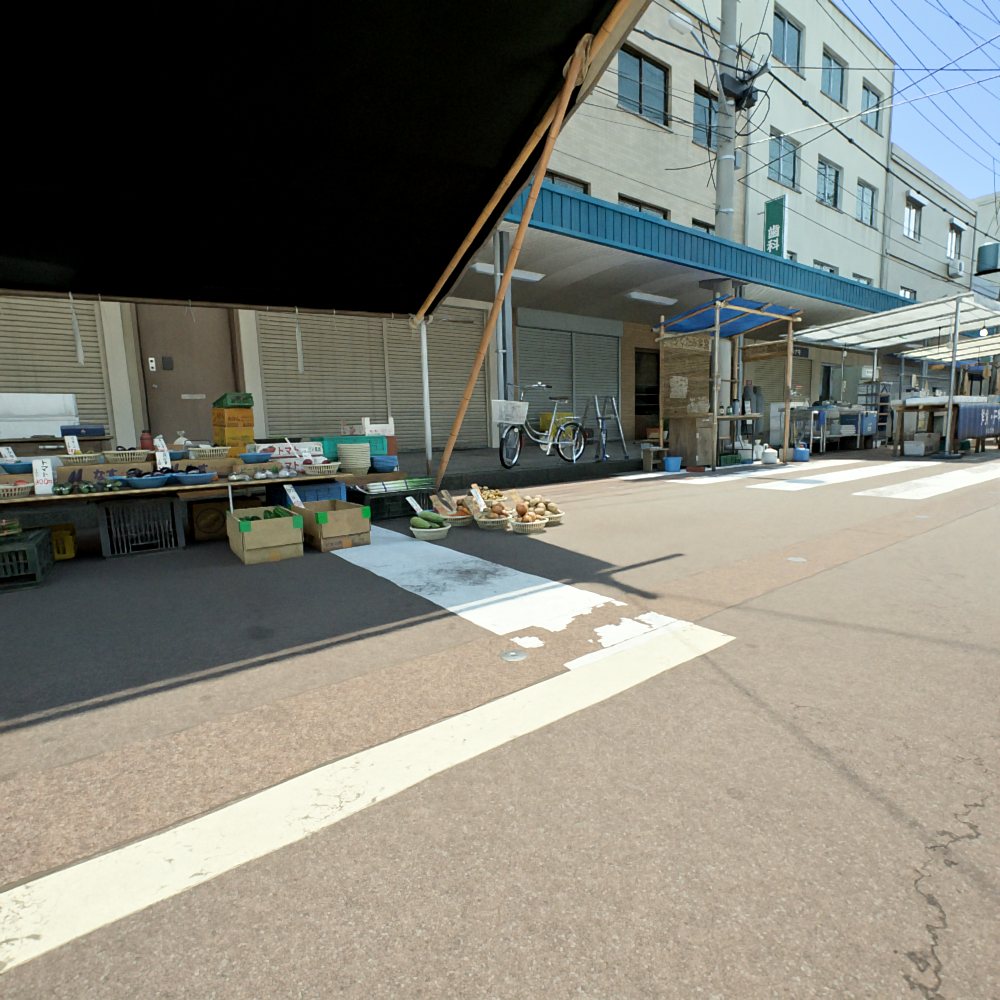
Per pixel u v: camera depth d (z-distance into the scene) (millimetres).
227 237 3677
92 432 4022
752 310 6854
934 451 8774
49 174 2930
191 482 2851
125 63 2601
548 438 6577
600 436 7323
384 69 2994
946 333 9961
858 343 10393
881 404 10780
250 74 2813
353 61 2906
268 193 3458
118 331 6355
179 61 2666
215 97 2849
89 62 2553
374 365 8356
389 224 4099
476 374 4443
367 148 3407
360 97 3091
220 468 3315
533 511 3366
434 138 3505
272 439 3529
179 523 2893
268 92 2920
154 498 2829
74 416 4532
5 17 2327
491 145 3728
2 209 3056
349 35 2789
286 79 2891
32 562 2234
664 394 7171
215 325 7233
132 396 6523
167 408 6995
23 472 2652
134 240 3447
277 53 2764
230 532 2818
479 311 9384
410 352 8690
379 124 3283
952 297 7377
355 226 3996
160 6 2464
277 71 2837
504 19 2950
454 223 4345
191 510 3218
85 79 2609
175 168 3125
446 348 9064
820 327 8735
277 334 7490
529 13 2969
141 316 6747
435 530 2958
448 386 9156
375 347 8332
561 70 3378
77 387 6261
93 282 3743
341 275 4440
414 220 4143
